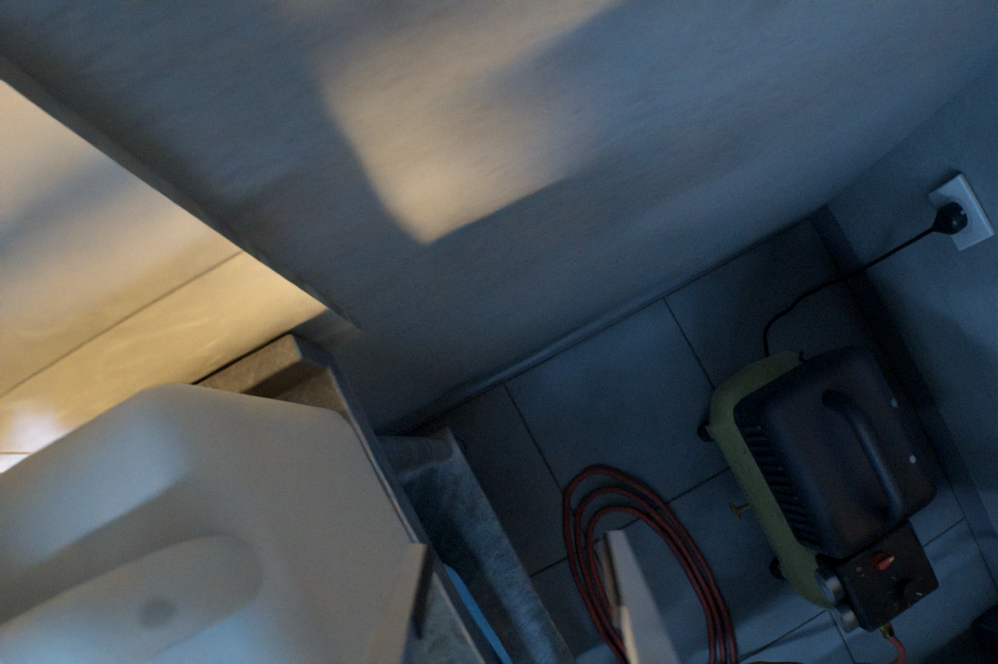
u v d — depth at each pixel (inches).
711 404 45.67
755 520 49.67
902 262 43.27
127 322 9.88
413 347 23.92
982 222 33.53
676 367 51.11
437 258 16.03
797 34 13.52
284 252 11.47
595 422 50.81
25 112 5.13
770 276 51.71
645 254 29.93
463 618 15.53
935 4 15.85
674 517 49.45
